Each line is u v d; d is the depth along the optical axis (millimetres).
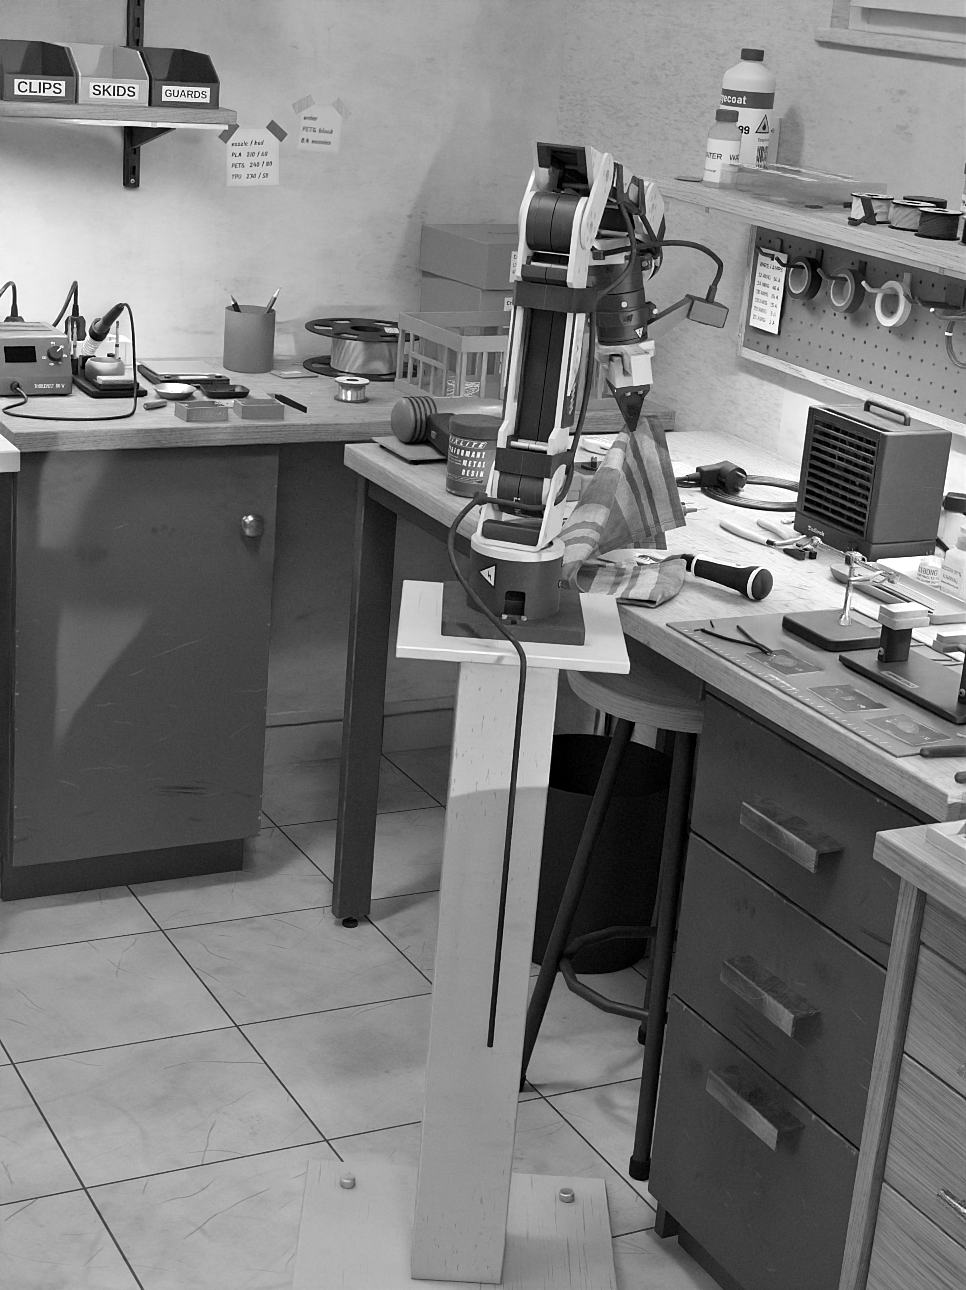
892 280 2866
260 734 3235
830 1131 2121
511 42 3587
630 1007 2609
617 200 2134
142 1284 2328
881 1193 1872
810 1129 2152
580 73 3589
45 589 3003
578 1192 2546
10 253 3311
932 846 1756
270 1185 2531
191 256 3447
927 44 2785
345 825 3140
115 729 3121
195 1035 2857
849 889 2063
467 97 3582
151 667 3117
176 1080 2743
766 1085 2216
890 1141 1855
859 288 2892
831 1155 2123
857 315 2939
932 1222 1814
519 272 2078
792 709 2072
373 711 3100
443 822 3615
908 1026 1820
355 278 3591
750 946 2223
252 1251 2402
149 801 3184
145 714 3136
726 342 3268
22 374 3083
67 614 3030
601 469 2387
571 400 2118
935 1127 1798
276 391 3272
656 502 2415
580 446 3074
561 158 2127
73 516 2988
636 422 2387
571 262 2060
